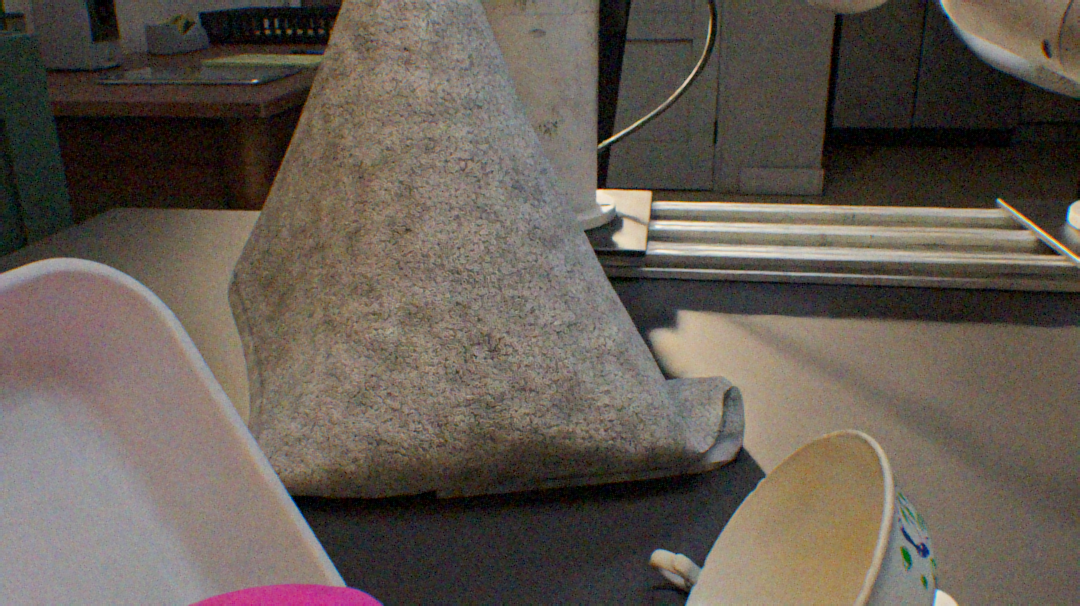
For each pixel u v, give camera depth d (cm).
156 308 22.6
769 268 66.3
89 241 78.6
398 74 39.5
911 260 64.4
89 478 21.9
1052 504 39.1
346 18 41.5
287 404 40.9
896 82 468.2
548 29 65.6
